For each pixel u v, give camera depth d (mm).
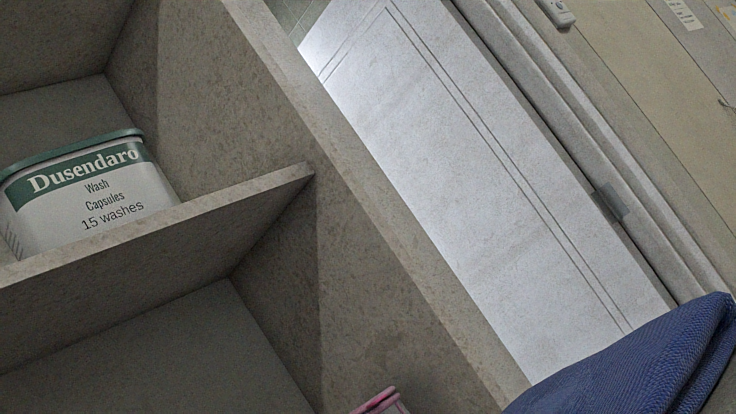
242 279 1049
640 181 1820
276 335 1034
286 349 1029
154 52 1035
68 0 945
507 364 1237
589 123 1866
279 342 1034
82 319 843
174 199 1095
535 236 2008
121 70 1104
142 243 748
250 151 957
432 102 2105
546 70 1902
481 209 2099
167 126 1064
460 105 2050
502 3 1927
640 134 1900
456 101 2054
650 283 1824
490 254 2122
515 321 2130
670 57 2262
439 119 2106
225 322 1035
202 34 954
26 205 719
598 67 1970
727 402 462
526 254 2043
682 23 2472
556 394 599
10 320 709
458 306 1248
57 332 829
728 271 1757
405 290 847
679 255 1795
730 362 545
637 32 2227
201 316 1021
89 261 703
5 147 996
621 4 2275
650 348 527
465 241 2168
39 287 683
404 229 1276
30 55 993
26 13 915
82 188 748
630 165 1825
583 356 2012
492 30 1971
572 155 1933
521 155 1967
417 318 848
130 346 947
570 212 1919
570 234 1936
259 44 906
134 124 1121
